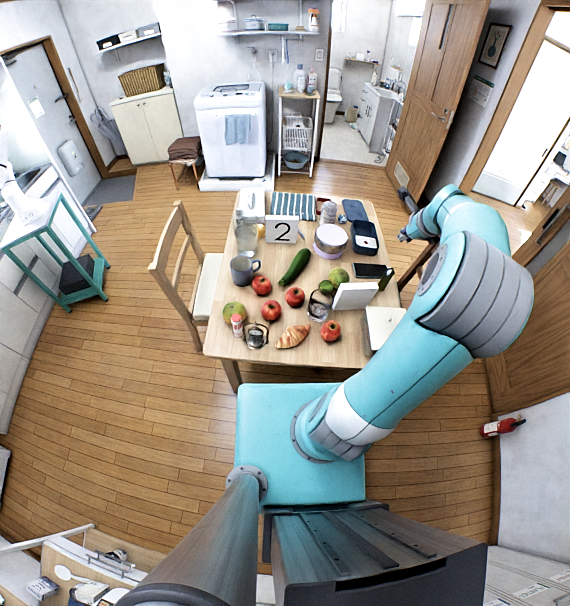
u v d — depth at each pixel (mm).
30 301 1632
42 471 1274
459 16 618
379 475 1151
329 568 182
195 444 1337
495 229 151
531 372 904
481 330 138
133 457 1317
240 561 94
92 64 1852
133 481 1249
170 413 1431
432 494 1039
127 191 2768
